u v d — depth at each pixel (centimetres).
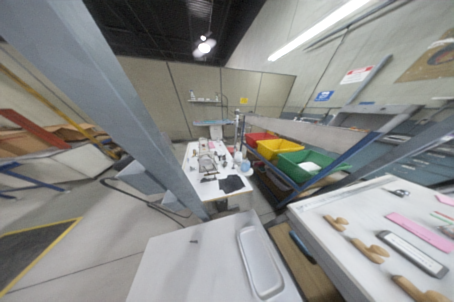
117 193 131.4
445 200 45.5
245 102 291.0
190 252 42.3
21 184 126.4
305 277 57.5
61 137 154.9
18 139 110.3
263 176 146.8
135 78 198.6
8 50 145.1
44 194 128.7
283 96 308.5
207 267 38.4
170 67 200.1
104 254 77.5
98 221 99.5
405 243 30.4
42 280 65.8
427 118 124.8
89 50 8.3
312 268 60.8
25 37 7.0
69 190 135.2
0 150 100.8
